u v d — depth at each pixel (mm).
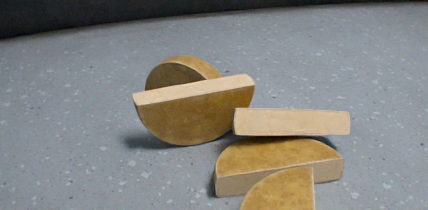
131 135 554
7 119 580
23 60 747
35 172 485
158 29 867
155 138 550
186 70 571
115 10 891
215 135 540
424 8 1060
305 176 440
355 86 676
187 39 823
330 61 752
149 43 806
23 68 719
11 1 809
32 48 793
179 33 849
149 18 923
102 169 495
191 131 525
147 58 750
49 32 862
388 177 487
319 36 850
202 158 517
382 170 498
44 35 848
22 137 544
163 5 918
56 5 845
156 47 790
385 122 588
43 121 577
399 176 488
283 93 652
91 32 856
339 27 899
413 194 461
